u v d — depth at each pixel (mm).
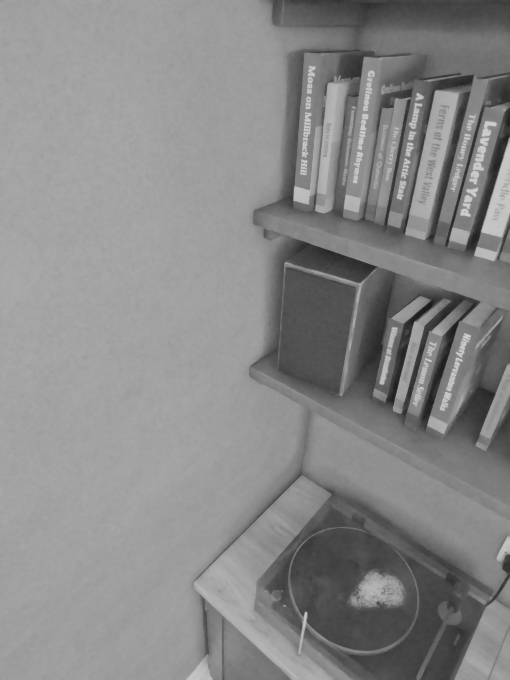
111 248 655
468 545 1207
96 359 710
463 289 664
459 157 673
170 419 903
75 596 890
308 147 791
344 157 804
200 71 655
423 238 757
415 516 1286
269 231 888
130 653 1133
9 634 795
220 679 1474
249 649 1242
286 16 708
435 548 1287
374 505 1373
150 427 867
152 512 976
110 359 731
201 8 619
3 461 655
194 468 1034
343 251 765
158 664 1273
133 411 816
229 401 1038
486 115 631
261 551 1310
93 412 747
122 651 1101
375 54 871
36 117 517
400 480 1267
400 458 868
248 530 1362
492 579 1202
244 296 932
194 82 654
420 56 768
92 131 571
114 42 550
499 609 1200
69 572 850
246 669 1315
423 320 836
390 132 732
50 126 532
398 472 1260
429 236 770
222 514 1220
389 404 953
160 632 1210
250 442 1185
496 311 794
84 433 749
